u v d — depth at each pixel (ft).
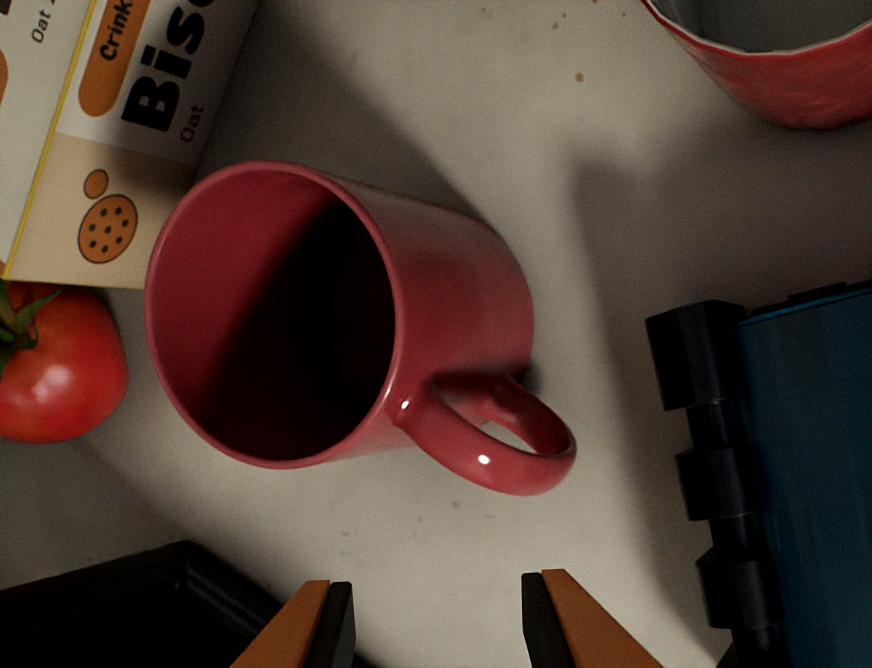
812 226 1.034
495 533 1.222
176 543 1.342
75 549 1.443
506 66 1.104
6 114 1.057
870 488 0.892
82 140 1.082
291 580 1.333
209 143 1.242
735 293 1.073
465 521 1.231
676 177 1.069
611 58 1.066
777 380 0.916
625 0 1.050
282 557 1.330
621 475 1.155
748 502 0.941
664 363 0.954
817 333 0.884
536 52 1.090
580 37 1.072
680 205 1.073
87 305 1.233
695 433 0.976
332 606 0.295
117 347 1.262
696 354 0.924
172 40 1.106
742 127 1.037
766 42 0.996
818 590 0.942
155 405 1.348
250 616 1.302
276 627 0.271
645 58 1.055
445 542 1.246
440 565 1.255
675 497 1.139
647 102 1.063
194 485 1.353
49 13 1.015
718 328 0.921
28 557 1.476
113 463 1.390
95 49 1.031
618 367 1.131
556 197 1.115
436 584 1.262
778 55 0.728
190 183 1.258
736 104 1.035
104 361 1.238
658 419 1.128
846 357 0.877
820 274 1.041
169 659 1.346
